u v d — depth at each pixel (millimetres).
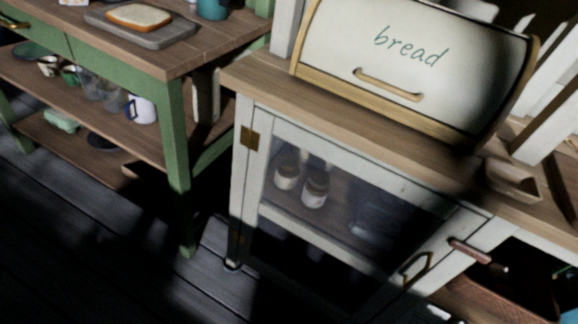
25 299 982
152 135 945
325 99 576
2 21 710
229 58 1139
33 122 1291
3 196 1218
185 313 1047
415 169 498
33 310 965
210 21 778
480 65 482
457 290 720
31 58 1079
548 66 616
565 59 597
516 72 472
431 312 884
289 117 596
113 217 1248
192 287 1114
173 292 1088
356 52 532
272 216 832
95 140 1253
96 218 1230
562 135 501
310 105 550
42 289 1012
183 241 1096
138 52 598
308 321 1110
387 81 530
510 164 504
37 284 1020
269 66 626
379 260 740
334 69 562
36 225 1161
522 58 478
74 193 1291
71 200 1265
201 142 967
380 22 520
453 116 511
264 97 559
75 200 1269
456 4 718
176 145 750
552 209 474
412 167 498
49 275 1047
